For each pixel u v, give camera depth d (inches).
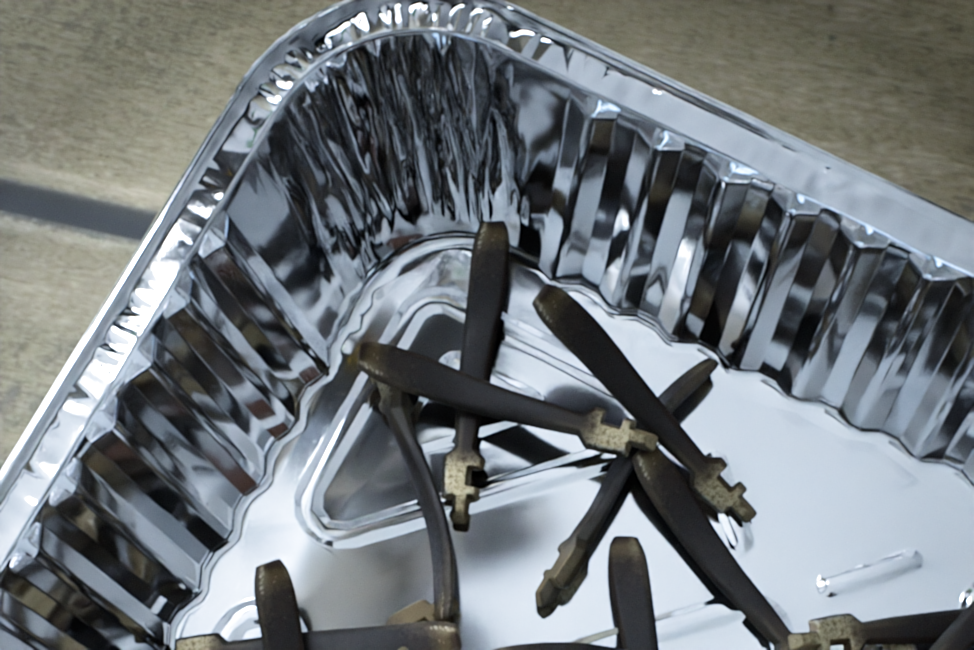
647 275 18.43
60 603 16.80
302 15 19.82
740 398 18.77
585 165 17.49
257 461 18.53
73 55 19.78
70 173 19.48
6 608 16.12
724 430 18.69
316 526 18.53
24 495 16.09
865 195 16.52
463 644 18.27
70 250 19.29
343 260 18.59
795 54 19.59
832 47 19.60
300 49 16.98
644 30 19.69
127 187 19.43
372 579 18.44
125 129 19.57
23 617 16.37
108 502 16.76
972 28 19.61
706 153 16.72
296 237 17.77
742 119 16.67
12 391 18.96
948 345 17.19
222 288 17.11
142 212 19.36
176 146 19.52
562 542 18.26
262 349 17.99
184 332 16.84
